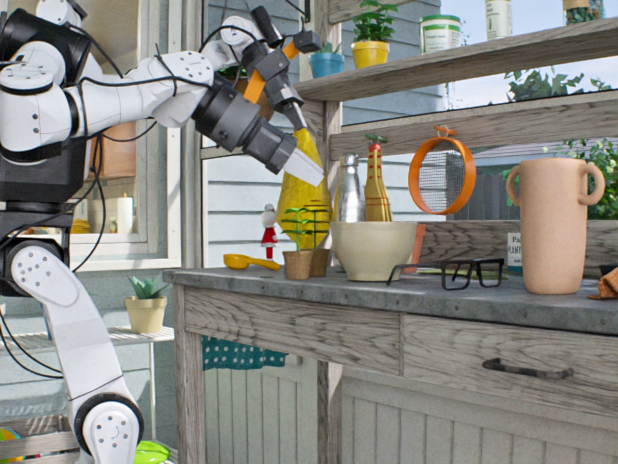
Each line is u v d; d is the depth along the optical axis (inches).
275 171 45.70
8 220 54.53
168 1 109.12
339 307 51.93
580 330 36.09
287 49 65.20
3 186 53.26
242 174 117.52
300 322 55.38
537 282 43.16
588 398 35.98
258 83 45.90
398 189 138.88
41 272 54.79
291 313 56.20
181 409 69.57
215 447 104.88
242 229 117.77
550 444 61.80
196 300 67.09
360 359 50.36
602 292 38.76
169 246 106.95
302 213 61.22
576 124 55.93
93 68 54.91
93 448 56.40
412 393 74.48
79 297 56.31
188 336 69.07
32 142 39.97
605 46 51.40
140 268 104.20
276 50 44.60
